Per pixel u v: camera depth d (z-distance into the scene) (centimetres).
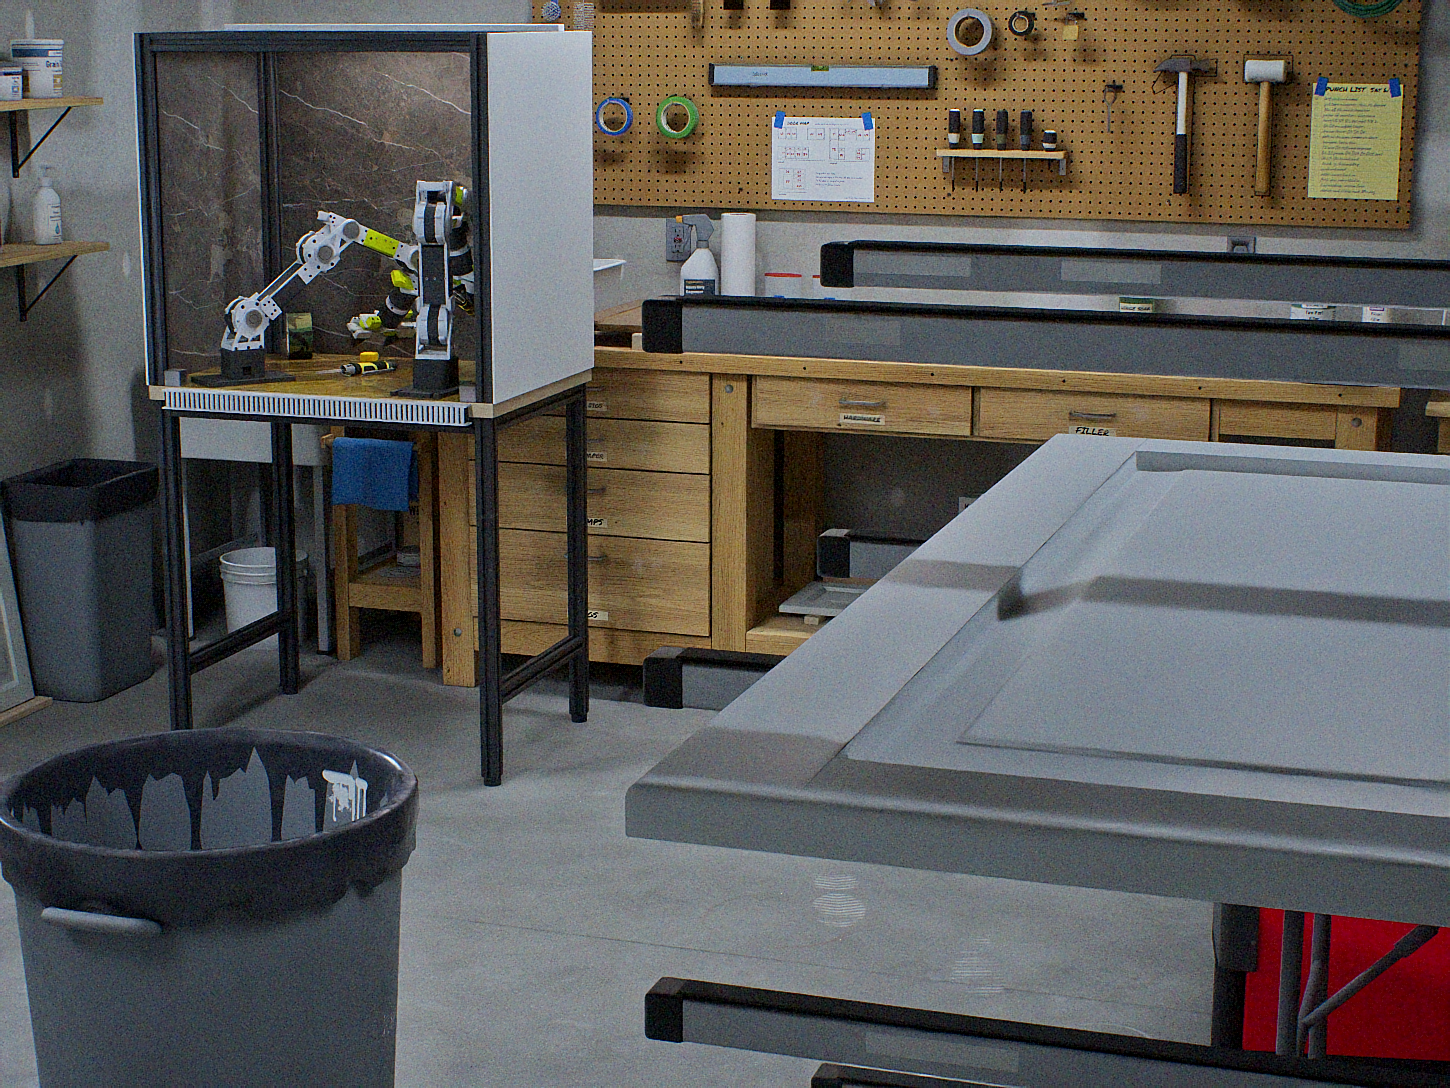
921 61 641.0
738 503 609.1
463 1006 437.7
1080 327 96.0
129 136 668.6
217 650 596.0
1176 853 75.8
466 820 538.0
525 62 543.8
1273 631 101.4
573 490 600.3
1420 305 116.9
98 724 608.8
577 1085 405.7
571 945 466.4
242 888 310.1
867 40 644.4
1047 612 106.3
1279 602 106.4
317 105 605.6
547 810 544.8
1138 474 140.1
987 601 114.2
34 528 618.8
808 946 466.2
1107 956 461.3
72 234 646.2
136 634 641.6
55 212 615.4
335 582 665.3
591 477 618.2
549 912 483.4
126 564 633.1
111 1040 317.8
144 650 646.3
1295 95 613.0
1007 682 93.9
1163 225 632.1
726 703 103.9
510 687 564.4
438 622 660.4
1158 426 570.5
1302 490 131.1
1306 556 115.3
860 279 125.4
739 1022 106.7
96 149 653.9
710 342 101.0
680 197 669.2
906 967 456.0
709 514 611.1
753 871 506.7
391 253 583.8
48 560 619.8
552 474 621.4
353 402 548.3
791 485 667.4
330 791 358.3
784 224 664.1
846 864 510.9
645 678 104.8
